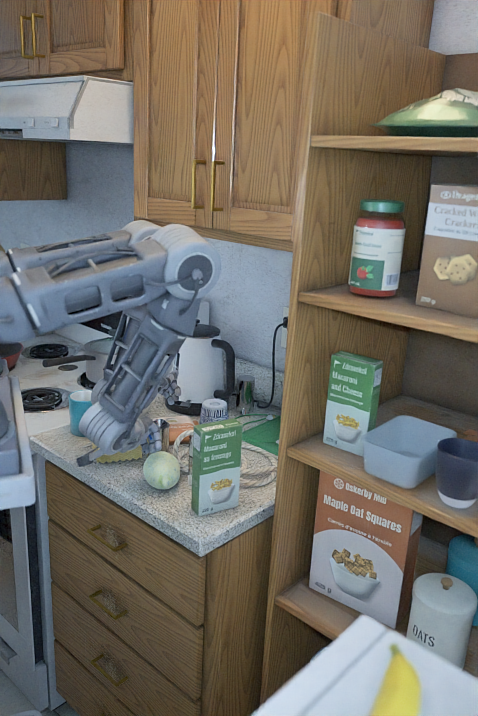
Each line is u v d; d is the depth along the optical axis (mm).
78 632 1596
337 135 1073
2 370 1191
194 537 1157
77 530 1497
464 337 910
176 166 1433
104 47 1520
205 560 1208
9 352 2080
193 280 969
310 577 1316
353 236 1084
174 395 1492
